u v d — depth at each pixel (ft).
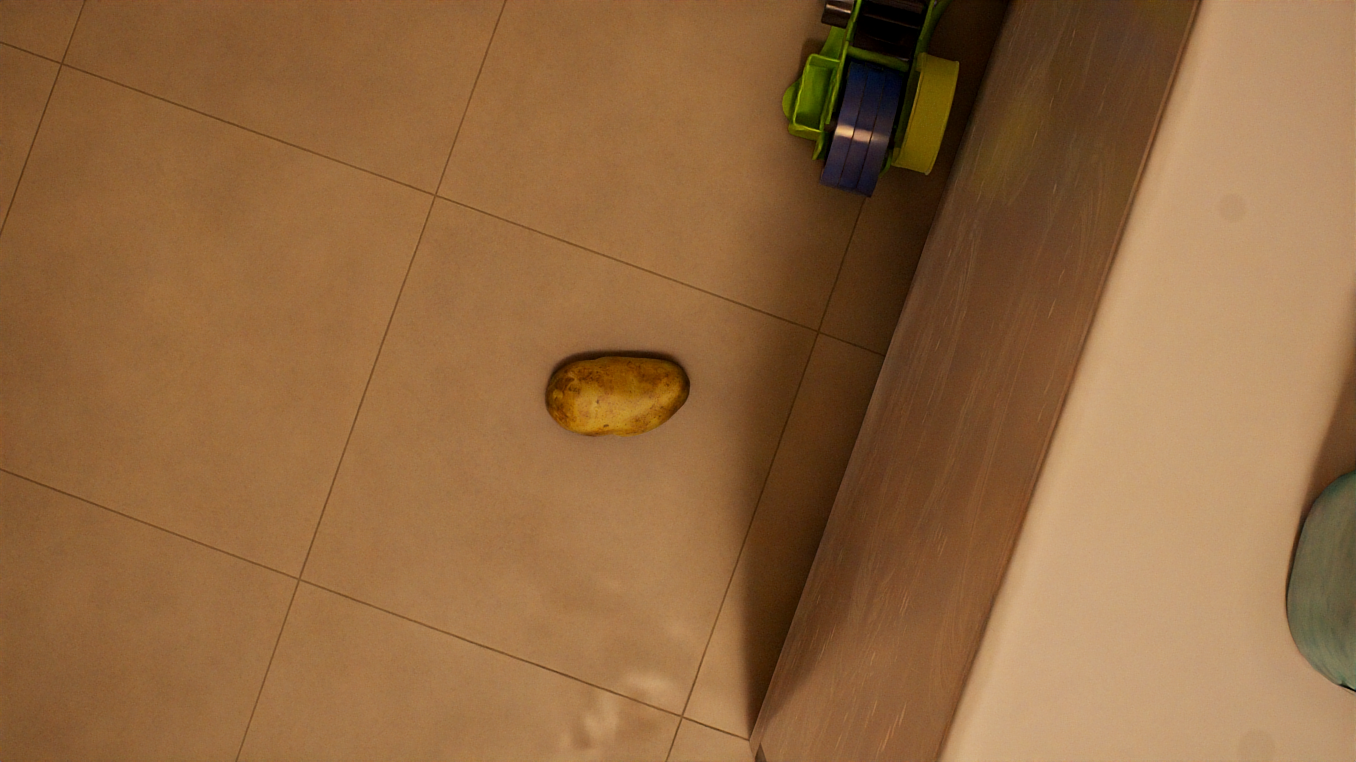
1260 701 3.092
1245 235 3.103
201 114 6.328
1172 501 3.097
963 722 3.097
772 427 6.313
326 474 6.311
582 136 6.327
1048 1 5.197
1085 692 3.093
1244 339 3.101
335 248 6.321
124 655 6.302
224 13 6.333
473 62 6.331
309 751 6.297
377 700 6.300
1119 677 3.093
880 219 6.323
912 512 4.404
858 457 5.981
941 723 3.197
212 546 6.307
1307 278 3.102
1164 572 3.095
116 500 6.309
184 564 6.306
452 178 6.325
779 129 6.328
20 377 6.315
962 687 3.133
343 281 6.320
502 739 6.298
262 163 6.325
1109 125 3.598
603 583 6.306
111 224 6.322
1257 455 3.098
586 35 6.332
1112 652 3.094
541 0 6.334
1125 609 3.095
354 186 6.324
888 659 3.994
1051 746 3.091
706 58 6.331
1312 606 2.944
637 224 6.323
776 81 6.330
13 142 6.326
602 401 6.159
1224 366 3.100
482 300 6.319
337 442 6.312
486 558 6.307
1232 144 3.106
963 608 3.369
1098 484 3.097
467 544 6.307
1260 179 3.105
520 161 6.326
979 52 6.332
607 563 6.307
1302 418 3.099
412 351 6.317
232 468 6.311
